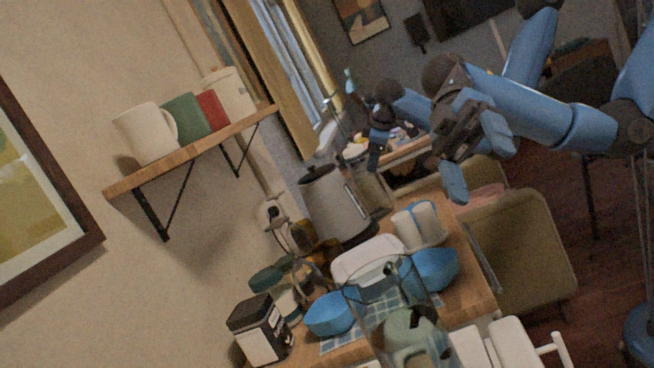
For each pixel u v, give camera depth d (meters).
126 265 0.747
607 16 4.229
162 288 0.808
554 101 0.729
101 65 0.924
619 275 1.937
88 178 0.750
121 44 1.034
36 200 0.625
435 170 3.166
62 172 0.677
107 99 0.894
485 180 2.301
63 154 0.720
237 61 1.808
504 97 0.708
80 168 0.743
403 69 4.525
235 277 1.071
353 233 1.201
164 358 0.738
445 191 2.331
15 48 0.721
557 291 1.718
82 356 0.598
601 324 1.735
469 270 0.841
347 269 0.944
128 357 0.669
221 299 0.974
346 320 0.821
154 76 1.118
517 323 0.687
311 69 4.069
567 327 1.804
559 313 1.897
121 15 1.092
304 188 1.200
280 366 0.840
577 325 1.788
